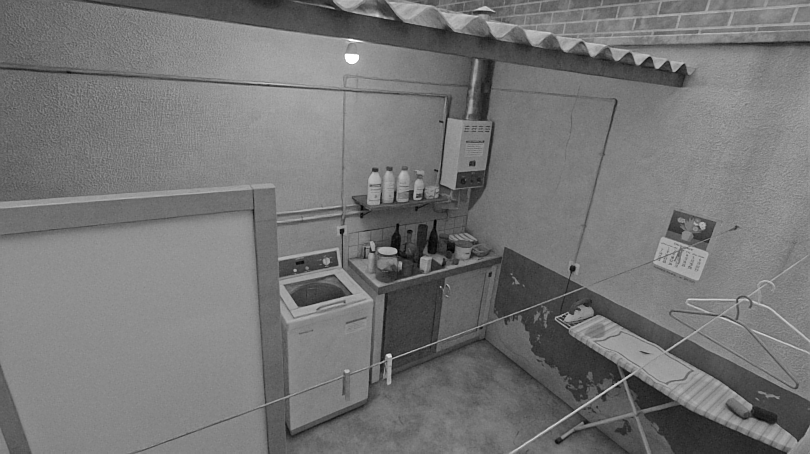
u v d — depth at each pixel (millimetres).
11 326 645
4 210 583
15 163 1847
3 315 635
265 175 2520
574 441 2704
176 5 807
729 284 2057
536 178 2989
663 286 2331
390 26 1080
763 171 1885
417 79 2912
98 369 741
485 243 3548
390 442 2573
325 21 981
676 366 2207
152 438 847
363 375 2706
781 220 1854
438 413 2832
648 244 2371
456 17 1230
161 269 745
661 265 2321
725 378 2128
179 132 2176
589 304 2649
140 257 718
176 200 708
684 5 2186
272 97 2387
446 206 3512
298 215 2740
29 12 1712
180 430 878
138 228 701
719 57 1968
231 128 2317
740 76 1910
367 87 2711
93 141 1980
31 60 1764
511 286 3350
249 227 813
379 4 1057
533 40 1384
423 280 2939
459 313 3358
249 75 2277
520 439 2682
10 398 673
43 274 646
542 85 2839
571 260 2829
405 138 3026
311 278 2685
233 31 2160
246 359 912
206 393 884
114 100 1973
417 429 2687
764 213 1902
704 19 2120
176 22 2008
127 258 707
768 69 1822
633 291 2484
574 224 2770
